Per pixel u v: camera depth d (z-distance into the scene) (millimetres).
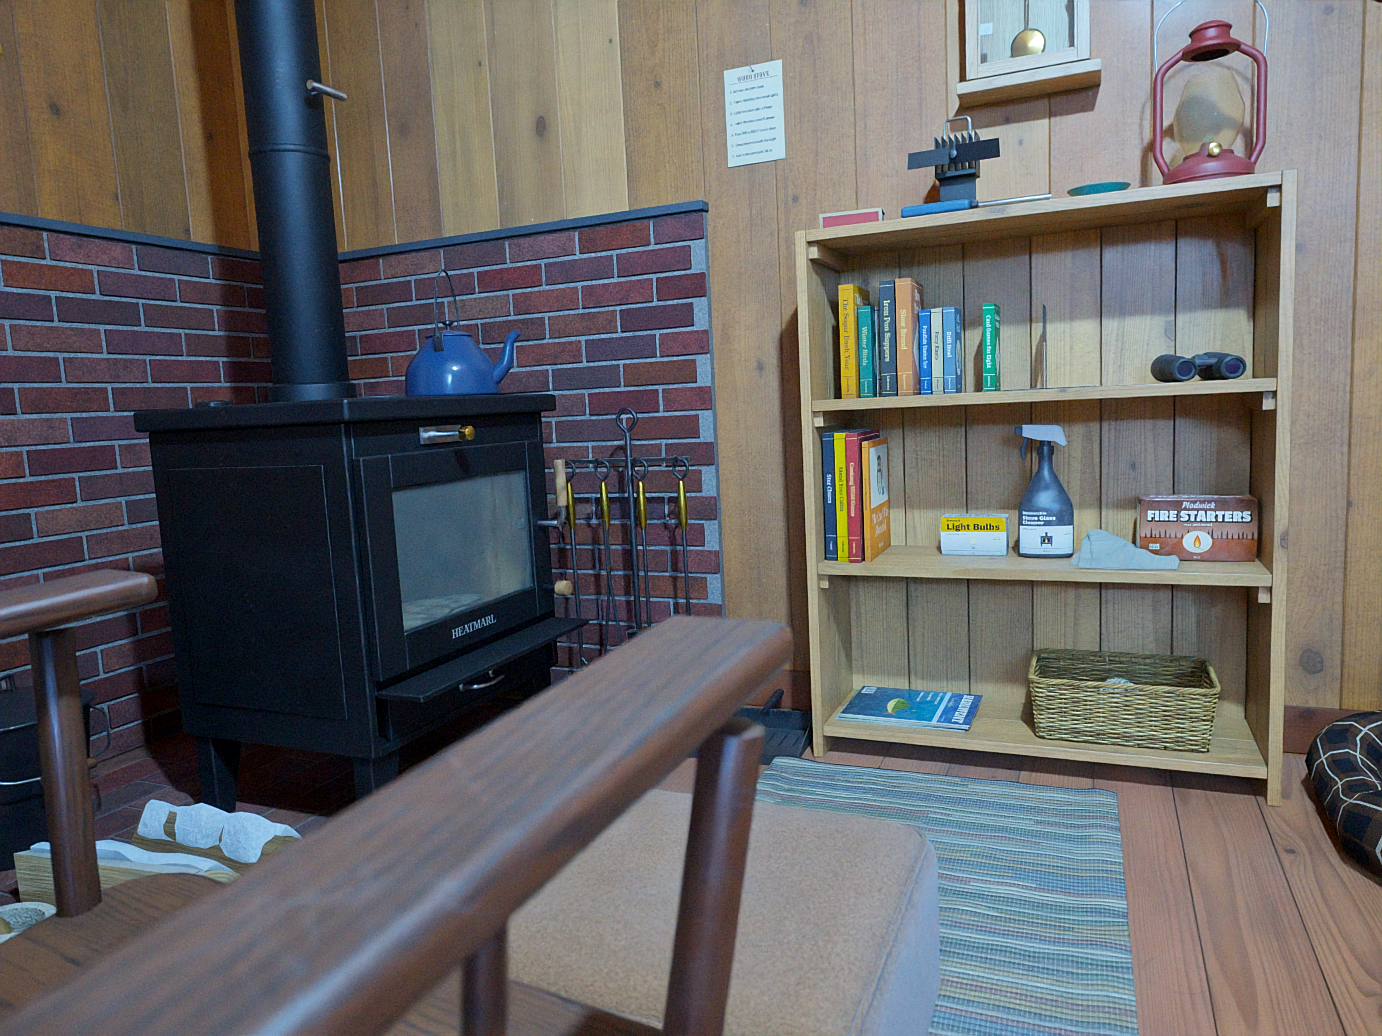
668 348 2292
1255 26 1766
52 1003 187
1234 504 1741
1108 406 1937
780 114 2140
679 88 2232
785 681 2320
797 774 1903
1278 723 1649
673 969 391
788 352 2209
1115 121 1878
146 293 2278
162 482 1759
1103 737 1803
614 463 2396
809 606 1970
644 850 879
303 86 1869
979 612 2096
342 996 188
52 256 2075
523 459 2017
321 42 2633
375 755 1639
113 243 2204
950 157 1830
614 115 2308
